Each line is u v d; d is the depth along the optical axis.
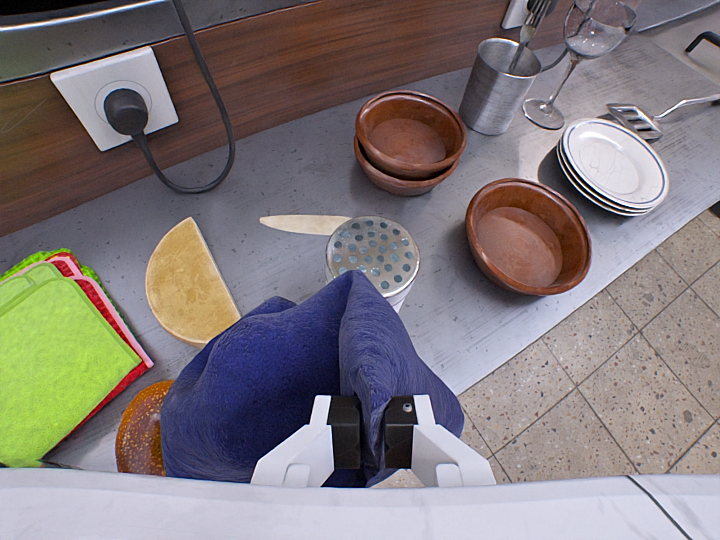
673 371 1.304
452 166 0.403
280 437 0.186
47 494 0.070
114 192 0.397
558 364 1.286
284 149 0.443
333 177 0.429
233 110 0.404
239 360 0.202
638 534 0.061
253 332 0.211
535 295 0.382
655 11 0.754
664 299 1.447
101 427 0.290
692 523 0.063
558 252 0.402
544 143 0.490
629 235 0.432
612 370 1.289
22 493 0.071
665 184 0.431
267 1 0.321
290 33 0.362
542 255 0.398
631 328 1.373
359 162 0.402
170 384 0.289
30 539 0.062
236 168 0.424
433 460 0.100
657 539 0.060
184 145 0.406
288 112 0.451
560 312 0.376
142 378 0.312
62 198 0.366
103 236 0.371
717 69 0.666
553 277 0.387
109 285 0.348
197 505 0.069
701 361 1.332
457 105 0.507
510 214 0.420
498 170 0.457
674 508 0.065
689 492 0.069
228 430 0.186
